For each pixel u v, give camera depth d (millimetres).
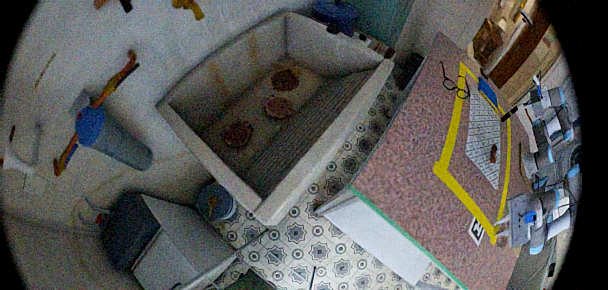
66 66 188
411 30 1282
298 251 1178
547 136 218
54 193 271
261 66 866
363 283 1080
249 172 691
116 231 542
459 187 397
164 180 853
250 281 742
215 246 978
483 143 439
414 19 1161
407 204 393
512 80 966
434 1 873
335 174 1345
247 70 808
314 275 1011
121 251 515
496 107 490
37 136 147
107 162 486
